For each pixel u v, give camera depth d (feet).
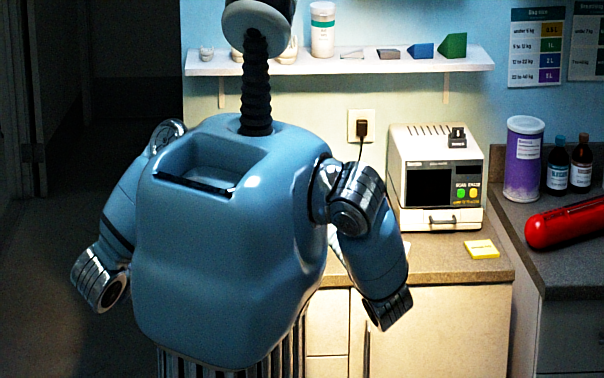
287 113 9.303
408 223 8.597
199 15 9.000
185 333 5.527
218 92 9.210
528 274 8.246
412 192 8.509
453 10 9.116
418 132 8.954
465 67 8.649
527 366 8.309
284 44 5.881
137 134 19.781
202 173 5.712
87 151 18.973
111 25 19.990
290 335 6.003
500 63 9.282
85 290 6.424
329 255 8.292
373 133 9.332
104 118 20.610
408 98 9.327
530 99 9.397
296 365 6.150
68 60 18.493
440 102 9.356
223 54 8.895
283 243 5.533
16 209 16.636
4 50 16.293
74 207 16.724
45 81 16.846
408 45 9.154
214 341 5.431
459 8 9.114
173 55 20.231
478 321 8.230
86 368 12.473
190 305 5.454
